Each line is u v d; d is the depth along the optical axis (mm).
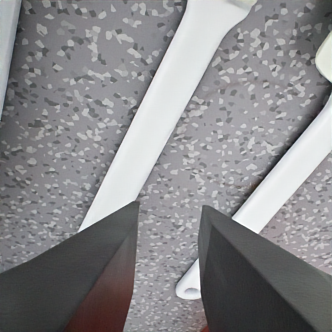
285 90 168
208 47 144
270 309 56
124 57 155
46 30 147
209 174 198
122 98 167
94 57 155
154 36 150
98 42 151
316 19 148
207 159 192
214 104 171
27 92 164
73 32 148
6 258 237
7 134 177
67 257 58
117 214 82
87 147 184
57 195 204
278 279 58
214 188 205
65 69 158
